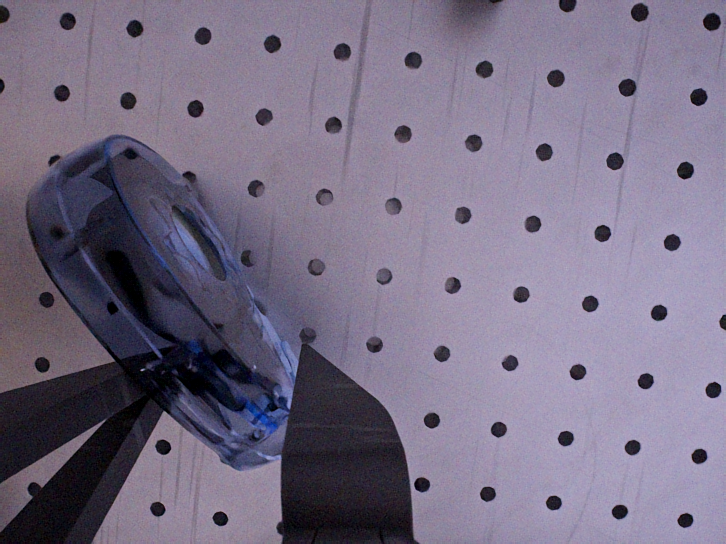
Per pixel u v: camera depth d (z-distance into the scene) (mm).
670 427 166
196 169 164
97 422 104
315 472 66
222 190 164
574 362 165
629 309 163
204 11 159
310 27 159
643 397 165
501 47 157
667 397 165
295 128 162
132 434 118
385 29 158
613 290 162
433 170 161
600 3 154
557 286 163
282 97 161
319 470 67
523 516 170
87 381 106
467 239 163
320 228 164
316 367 114
